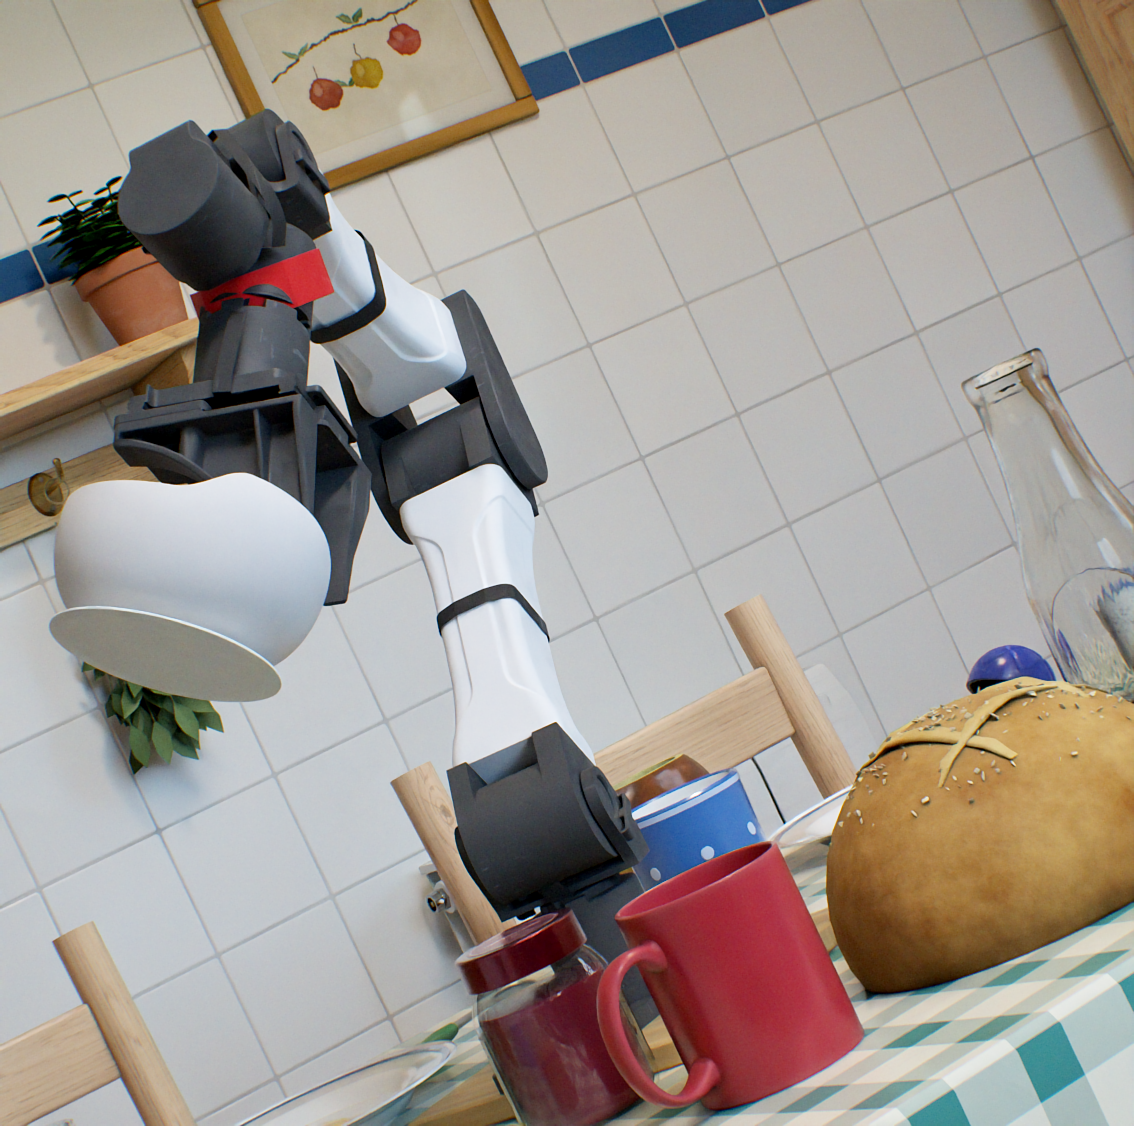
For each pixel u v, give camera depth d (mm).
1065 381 3758
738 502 3501
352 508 1400
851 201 3662
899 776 1350
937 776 1332
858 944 1352
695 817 1663
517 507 1638
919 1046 1217
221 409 1368
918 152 3724
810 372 3583
